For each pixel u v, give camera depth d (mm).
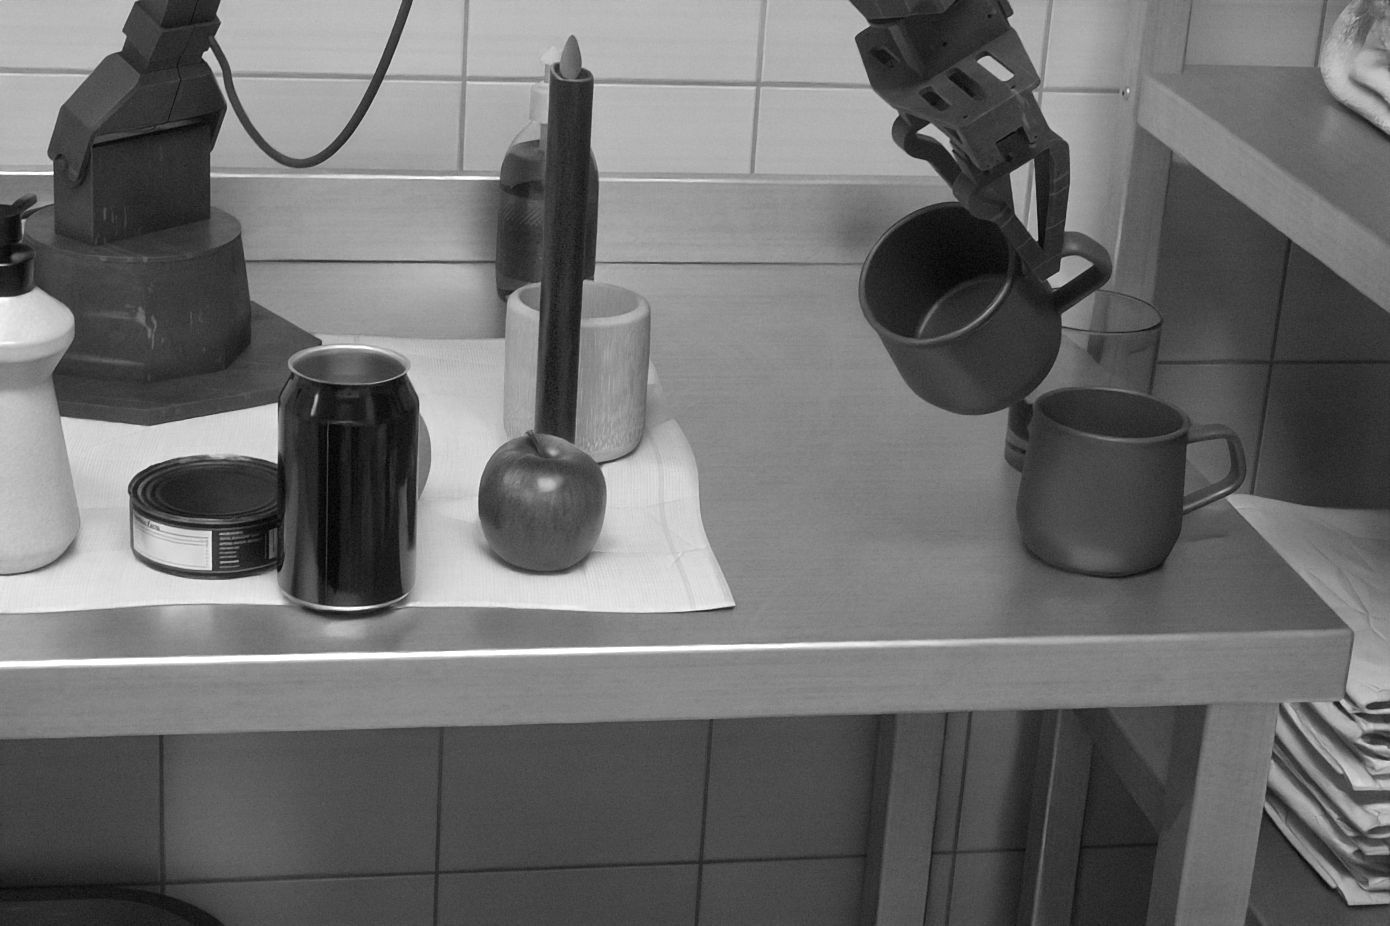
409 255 1811
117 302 1517
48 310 1270
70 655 1228
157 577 1312
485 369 1622
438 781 1985
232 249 1558
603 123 1825
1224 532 1457
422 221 1804
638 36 1808
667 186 1827
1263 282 1962
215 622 1271
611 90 1818
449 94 1798
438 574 1337
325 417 1241
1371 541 1801
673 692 1287
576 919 2051
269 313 1663
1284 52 1899
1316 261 1964
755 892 2072
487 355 1645
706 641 1286
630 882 2048
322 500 1255
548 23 1793
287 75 1773
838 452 1532
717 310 1759
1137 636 1325
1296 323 1979
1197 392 1985
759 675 1292
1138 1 1762
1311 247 1512
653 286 1798
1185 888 1420
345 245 1800
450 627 1282
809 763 2039
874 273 1321
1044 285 1314
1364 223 1453
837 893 2086
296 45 1767
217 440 1486
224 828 1967
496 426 1534
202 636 1256
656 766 2015
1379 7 1660
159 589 1299
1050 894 1988
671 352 1675
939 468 1519
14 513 1286
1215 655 1336
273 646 1251
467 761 1984
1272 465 2019
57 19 1732
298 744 1953
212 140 1577
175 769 1942
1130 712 1838
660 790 2023
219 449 1474
